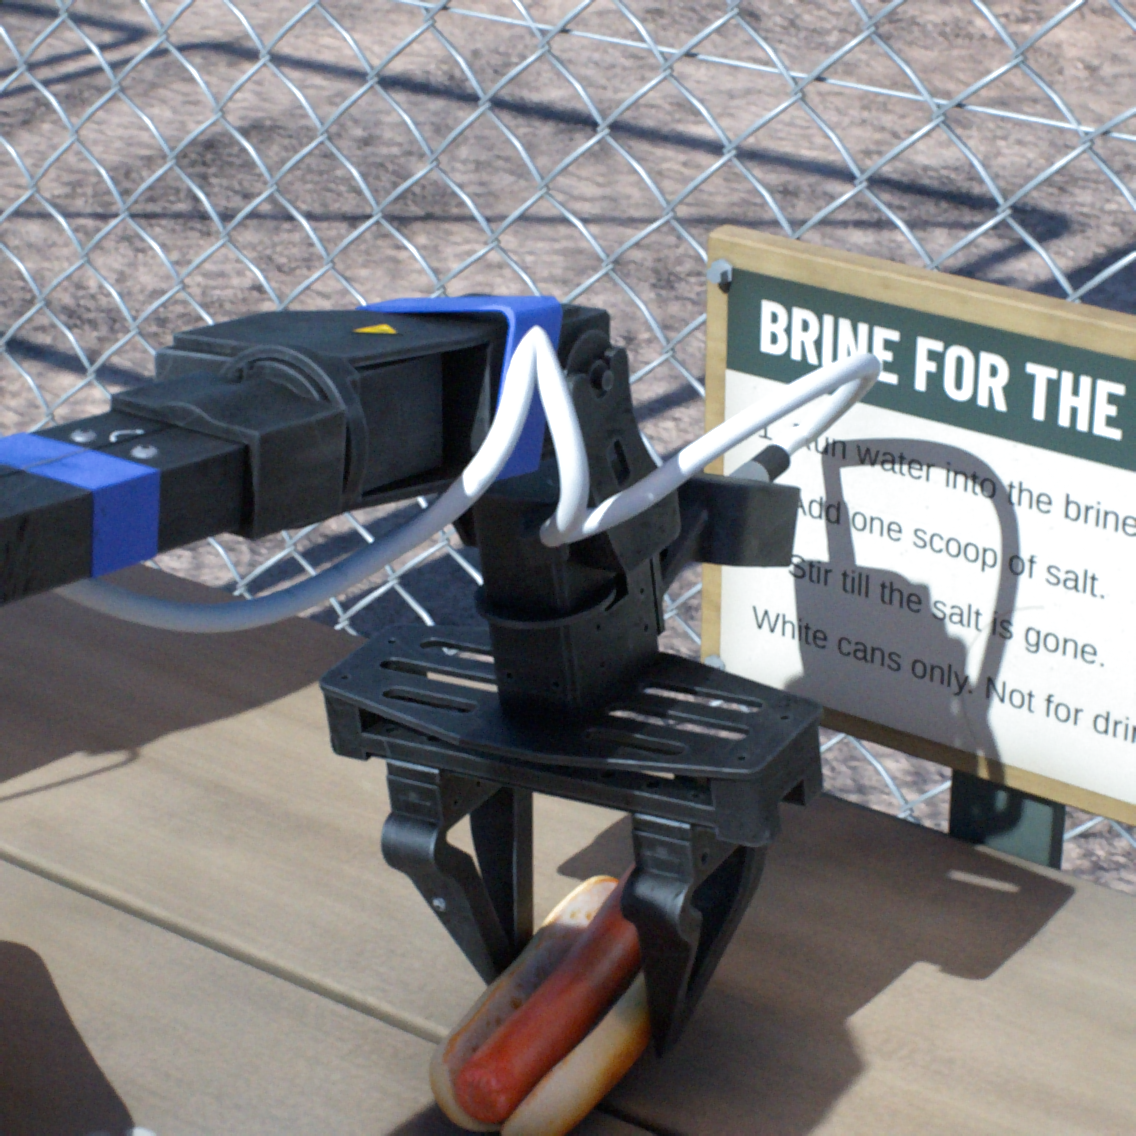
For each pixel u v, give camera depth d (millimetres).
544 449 793
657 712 846
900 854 1011
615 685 858
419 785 878
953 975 943
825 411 941
